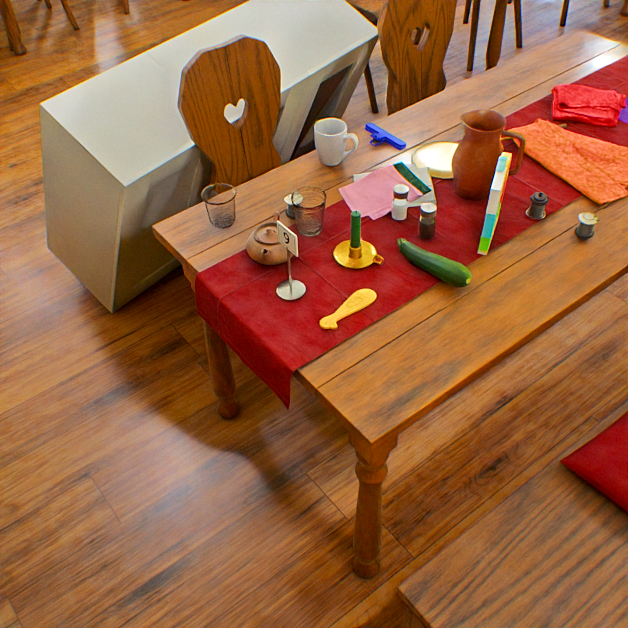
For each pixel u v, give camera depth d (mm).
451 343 1468
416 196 1773
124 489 2105
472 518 2007
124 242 2222
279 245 1593
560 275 1594
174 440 2216
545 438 2179
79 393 2354
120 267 2343
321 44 2431
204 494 2085
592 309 2539
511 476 2093
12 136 3435
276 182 1865
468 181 1722
